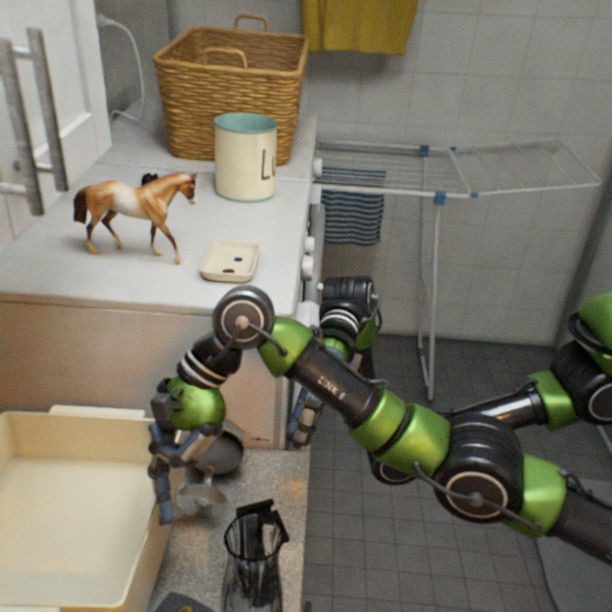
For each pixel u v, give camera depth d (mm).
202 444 778
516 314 3090
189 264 1125
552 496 772
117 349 1061
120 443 1037
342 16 2254
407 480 1200
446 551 2106
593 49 2498
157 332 1041
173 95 1498
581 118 2623
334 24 2253
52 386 1104
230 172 1353
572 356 1166
